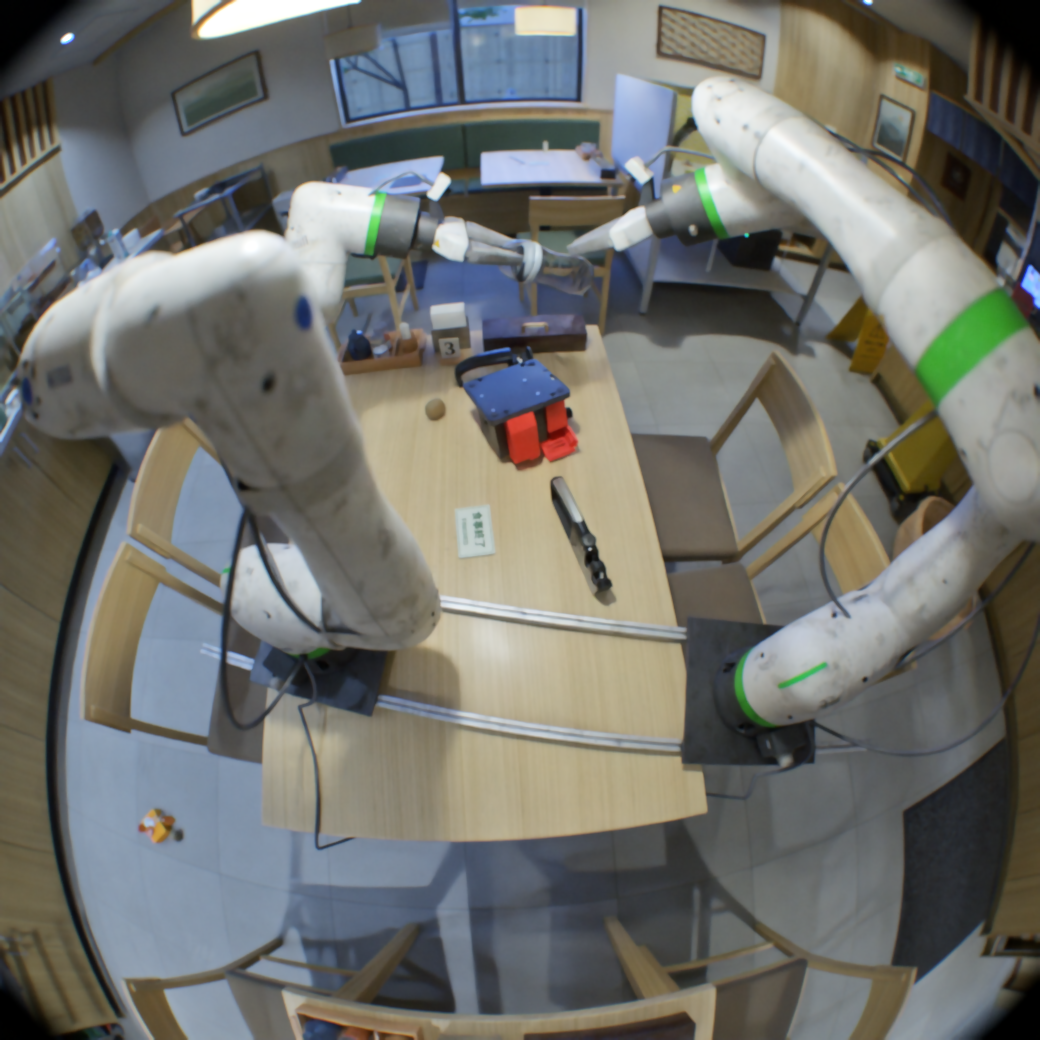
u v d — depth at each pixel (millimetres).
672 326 2328
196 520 1750
